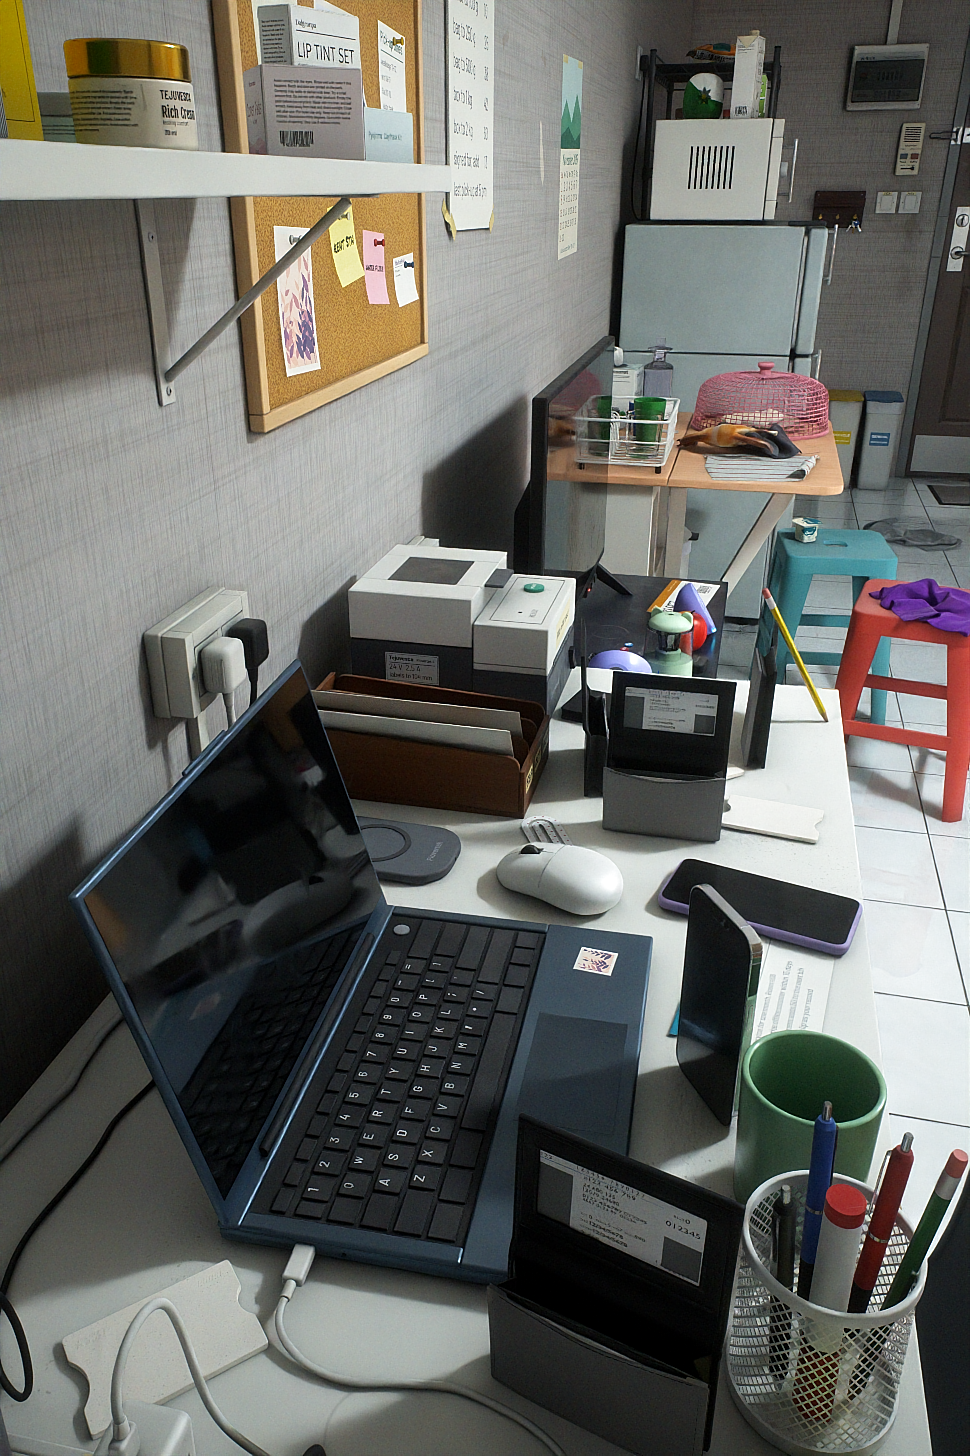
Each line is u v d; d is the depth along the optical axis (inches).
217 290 38.62
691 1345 20.68
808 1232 22.38
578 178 104.72
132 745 36.02
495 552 53.35
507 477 87.50
